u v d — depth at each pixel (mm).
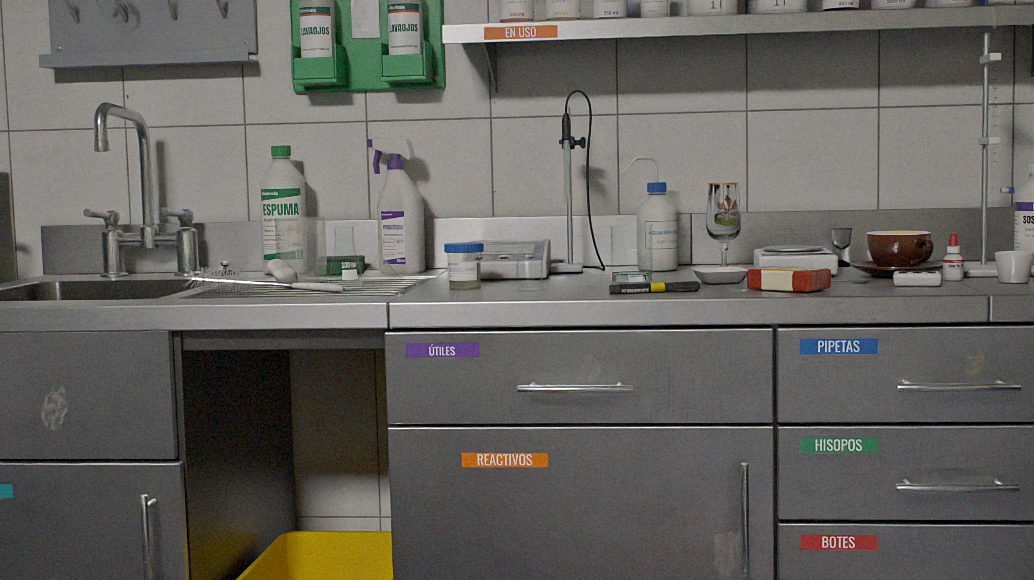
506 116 2497
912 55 2409
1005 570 1869
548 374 1909
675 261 2341
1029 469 1852
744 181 2463
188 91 2555
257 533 2355
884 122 2426
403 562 1960
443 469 1939
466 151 2511
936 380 1853
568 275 2306
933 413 1858
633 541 1921
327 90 2512
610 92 2472
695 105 2458
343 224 2529
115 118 2575
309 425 2598
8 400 2001
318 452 2601
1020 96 2396
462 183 2518
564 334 1901
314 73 2430
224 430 2181
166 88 2559
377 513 2602
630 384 1898
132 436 1986
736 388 1883
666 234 2323
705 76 2451
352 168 2537
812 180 2450
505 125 2498
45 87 2584
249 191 2562
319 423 2595
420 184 2526
